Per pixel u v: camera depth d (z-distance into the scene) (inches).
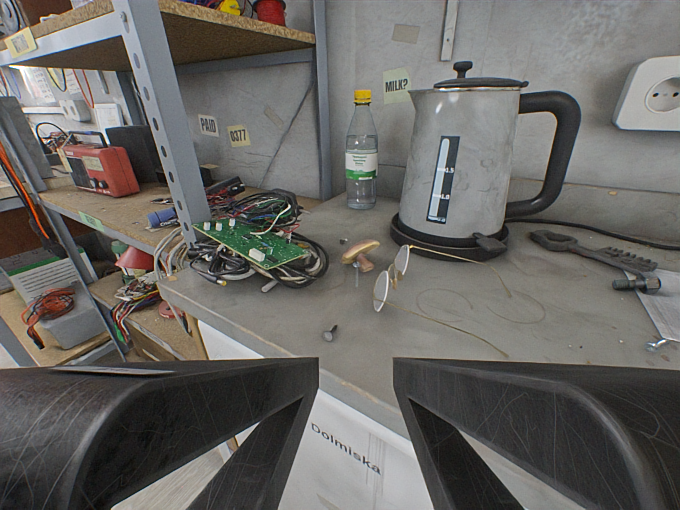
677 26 14.70
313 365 3.47
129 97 42.18
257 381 1.98
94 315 51.21
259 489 2.13
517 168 20.90
